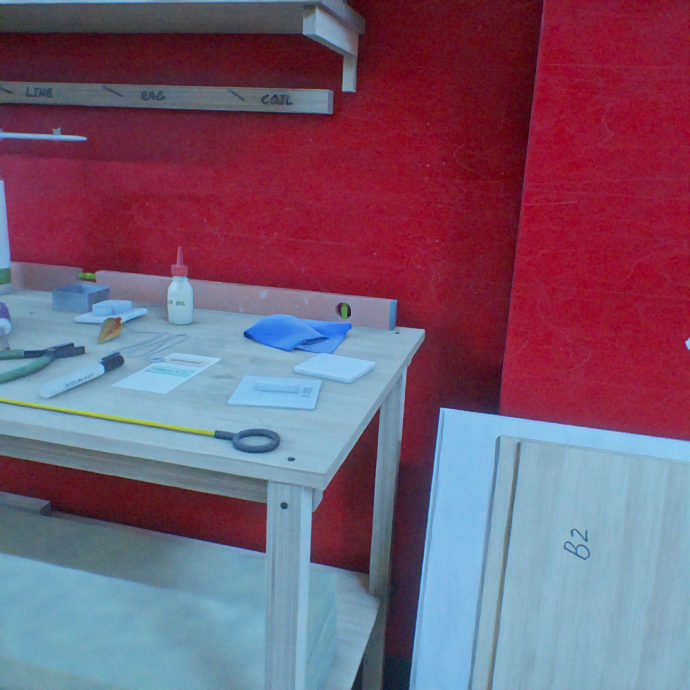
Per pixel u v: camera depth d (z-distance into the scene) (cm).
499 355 121.0
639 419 102.6
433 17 110.7
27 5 103.4
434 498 110.6
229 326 117.0
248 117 122.8
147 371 91.9
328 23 98.8
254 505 142.0
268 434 72.2
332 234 123.8
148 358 97.6
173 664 89.2
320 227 124.1
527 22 107.3
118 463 76.0
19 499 151.8
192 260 132.4
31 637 92.8
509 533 106.3
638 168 94.5
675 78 90.8
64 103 128.4
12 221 141.1
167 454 69.7
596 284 99.6
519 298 103.0
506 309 118.8
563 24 92.8
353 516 136.5
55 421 74.4
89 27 121.0
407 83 114.2
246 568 110.3
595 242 98.3
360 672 144.2
